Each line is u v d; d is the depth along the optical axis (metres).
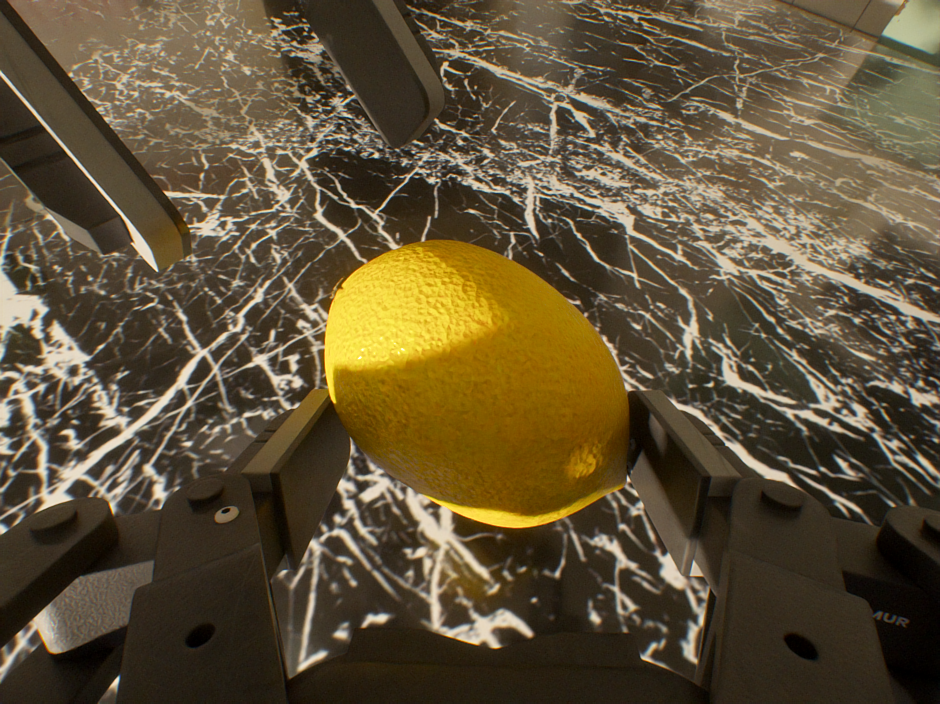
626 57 0.431
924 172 0.317
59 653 0.061
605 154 0.322
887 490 0.175
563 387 0.078
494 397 0.075
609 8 0.518
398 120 0.104
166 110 0.348
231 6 0.495
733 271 0.249
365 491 0.170
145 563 0.060
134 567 0.060
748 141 0.338
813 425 0.191
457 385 0.075
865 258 0.259
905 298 0.239
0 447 0.178
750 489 0.066
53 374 0.199
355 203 0.280
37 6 0.482
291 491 0.078
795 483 0.176
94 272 0.238
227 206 0.276
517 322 0.078
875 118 0.365
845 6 0.851
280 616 0.145
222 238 0.257
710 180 0.305
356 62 0.102
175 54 0.413
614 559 0.157
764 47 0.455
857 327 0.226
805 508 0.062
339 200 0.282
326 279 0.239
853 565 0.059
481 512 0.086
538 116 0.355
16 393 0.193
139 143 0.318
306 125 0.338
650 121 0.354
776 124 0.355
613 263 0.251
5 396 0.192
